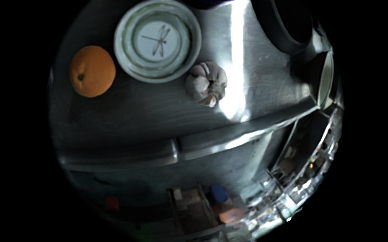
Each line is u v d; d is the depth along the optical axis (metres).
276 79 0.229
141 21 0.117
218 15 0.147
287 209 4.425
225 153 1.695
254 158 2.078
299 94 0.285
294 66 0.234
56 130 0.128
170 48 0.142
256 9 0.149
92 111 0.147
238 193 2.776
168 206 1.872
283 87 0.247
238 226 1.405
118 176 1.320
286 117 0.251
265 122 0.239
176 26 0.132
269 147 2.110
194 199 1.649
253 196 3.648
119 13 0.110
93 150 0.168
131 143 0.189
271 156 2.355
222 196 1.802
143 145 0.192
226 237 1.220
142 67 0.138
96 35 0.111
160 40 0.134
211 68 0.151
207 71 0.151
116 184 1.375
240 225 1.416
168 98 0.178
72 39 0.096
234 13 0.151
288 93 0.262
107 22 0.109
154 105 0.175
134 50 0.129
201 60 0.169
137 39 0.125
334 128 1.206
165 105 0.181
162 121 0.190
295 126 1.789
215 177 1.927
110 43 0.123
